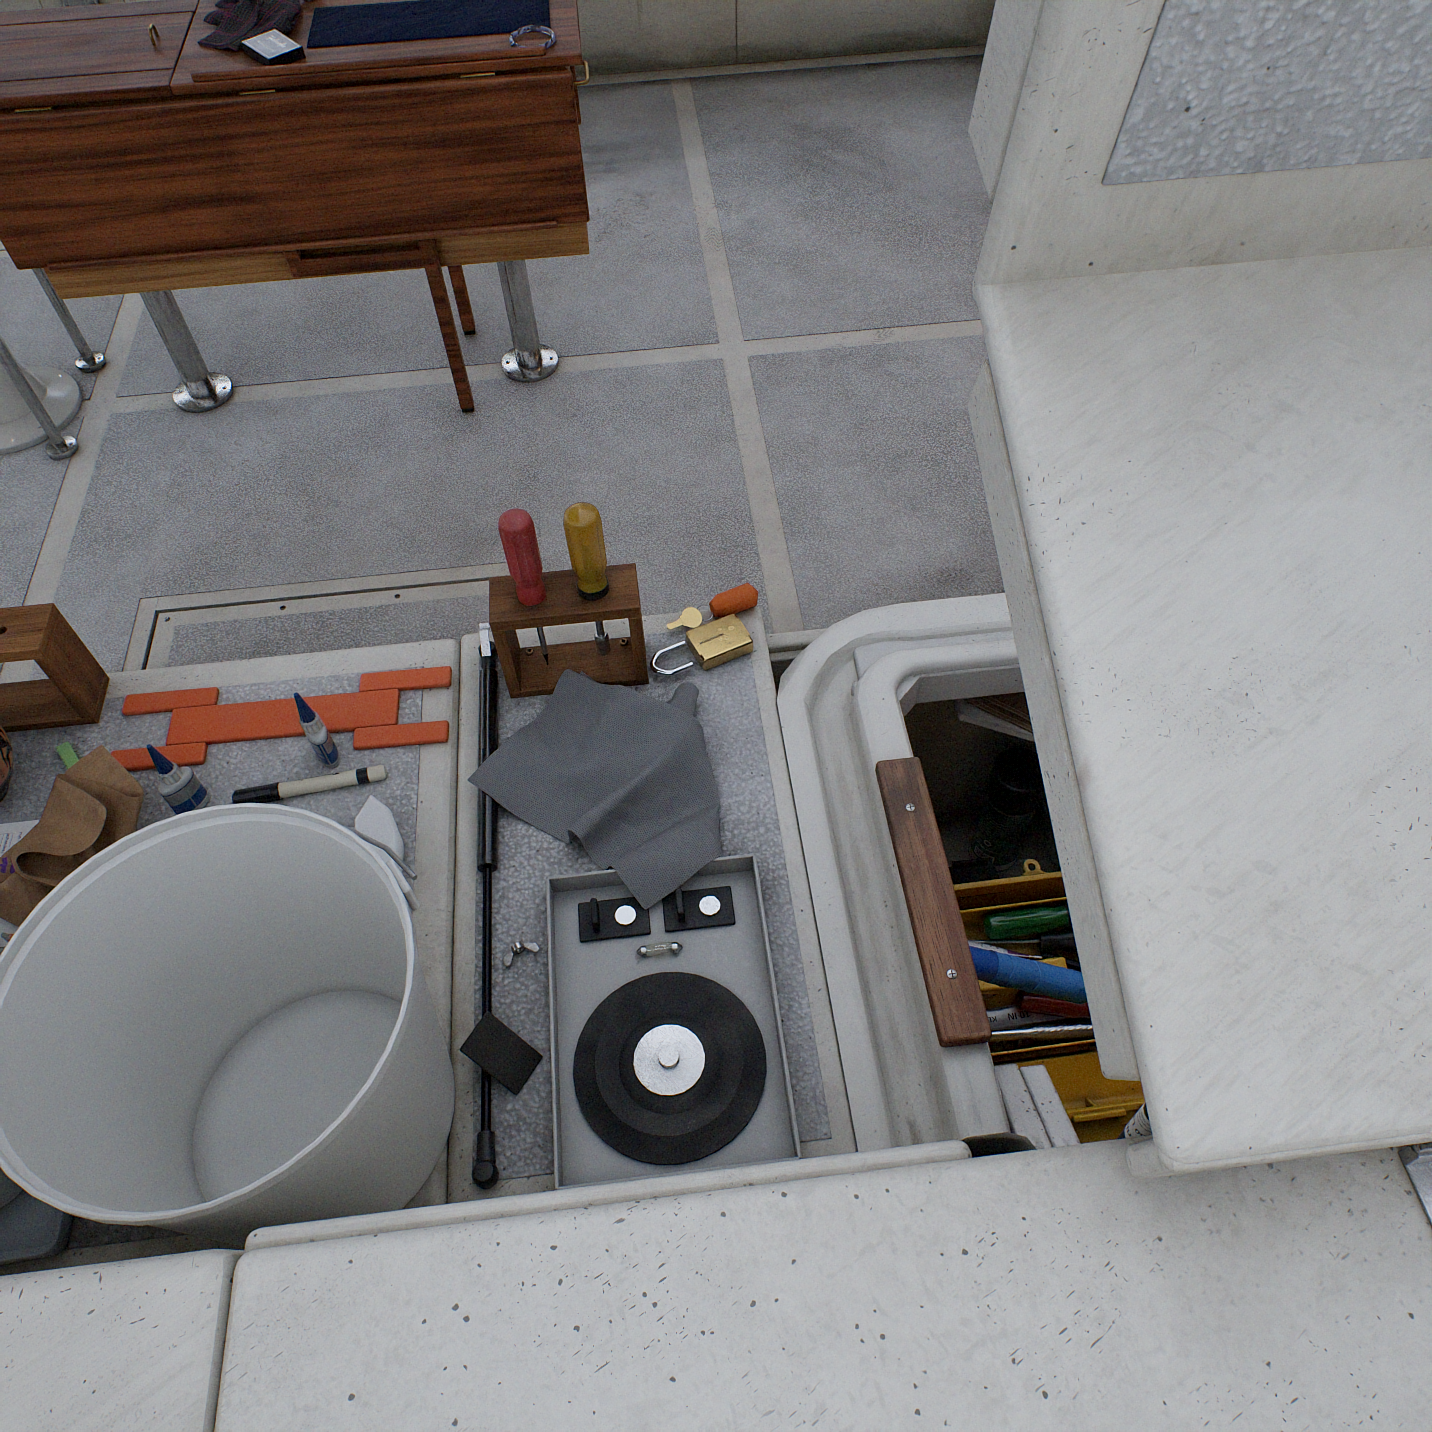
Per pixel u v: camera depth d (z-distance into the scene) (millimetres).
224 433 2501
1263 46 426
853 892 1030
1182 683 465
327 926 860
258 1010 913
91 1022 767
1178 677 466
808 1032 910
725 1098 868
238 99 1909
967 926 1313
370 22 2008
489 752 1055
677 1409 428
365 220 2098
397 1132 735
